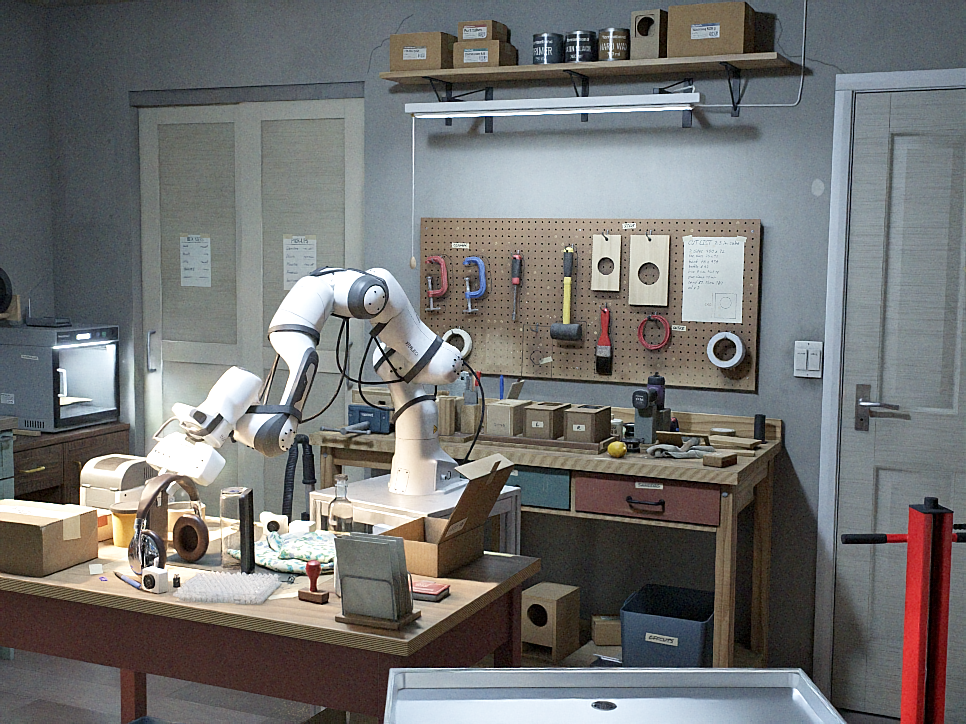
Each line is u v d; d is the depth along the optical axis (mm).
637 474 3611
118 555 2608
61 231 5248
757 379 4085
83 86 5131
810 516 4053
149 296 5158
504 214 4405
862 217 3905
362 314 2857
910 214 3850
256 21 4759
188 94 4930
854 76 3864
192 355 5094
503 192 4399
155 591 2339
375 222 4624
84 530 2541
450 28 4428
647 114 4159
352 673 2178
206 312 5054
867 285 3917
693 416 4154
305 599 2295
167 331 5144
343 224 4711
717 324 4097
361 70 4591
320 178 4735
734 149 4049
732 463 3600
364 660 2165
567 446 3779
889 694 4003
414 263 4182
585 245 4263
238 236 4948
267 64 4756
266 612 2227
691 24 3875
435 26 4452
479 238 4425
